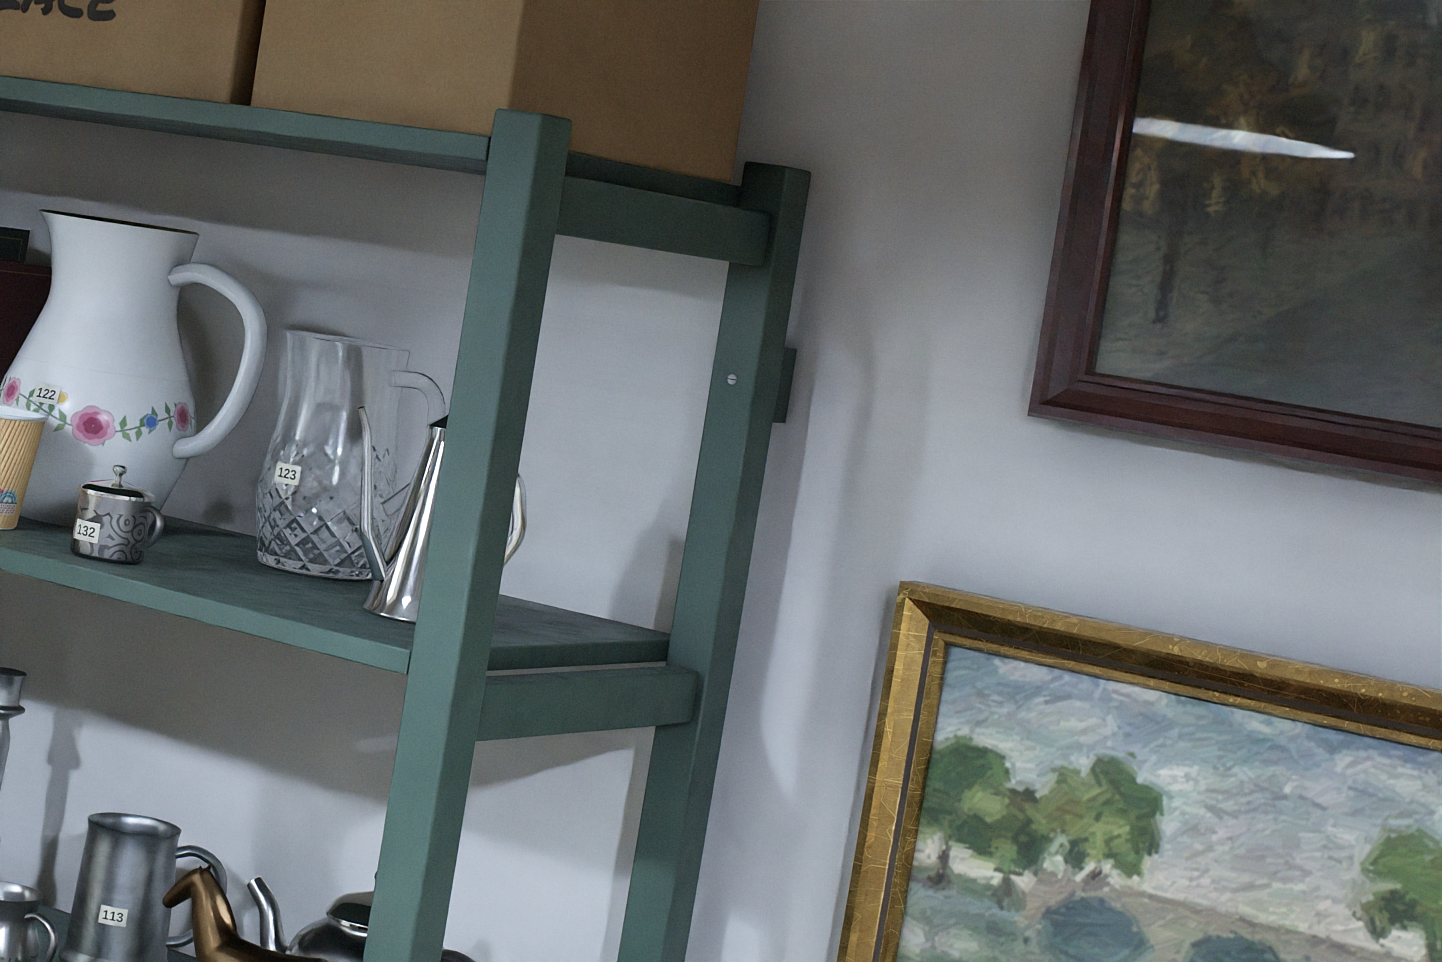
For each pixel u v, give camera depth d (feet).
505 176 6.819
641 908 7.781
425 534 7.393
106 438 8.230
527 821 8.279
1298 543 7.029
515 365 6.823
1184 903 7.076
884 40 7.783
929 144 7.686
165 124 7.981
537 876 8.247
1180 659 7.060
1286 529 7.049
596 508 8.216
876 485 7.712
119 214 9.327
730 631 7.769
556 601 8.273
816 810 7.749
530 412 8.367
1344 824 6.855
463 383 6.850
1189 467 7.206
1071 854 7.259
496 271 6.816
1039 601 7.418
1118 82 7.287
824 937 7.708
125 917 8.438
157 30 7.671
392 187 8.705
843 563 7.753
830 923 7.701
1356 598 6.934
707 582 7.732
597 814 8.146
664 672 7.607
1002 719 7.394
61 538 8.029
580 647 7.464
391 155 7.657
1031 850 7.323
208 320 9.084
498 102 7.019
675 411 8.087
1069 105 7.459
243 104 7.584
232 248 9.047
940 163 7.663
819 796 7.747
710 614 7.720
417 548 7.392
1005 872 7.360
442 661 6.832
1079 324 7.308
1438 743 6.695
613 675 7.416
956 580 7.558
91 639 9.278
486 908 8.340
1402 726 6.754
